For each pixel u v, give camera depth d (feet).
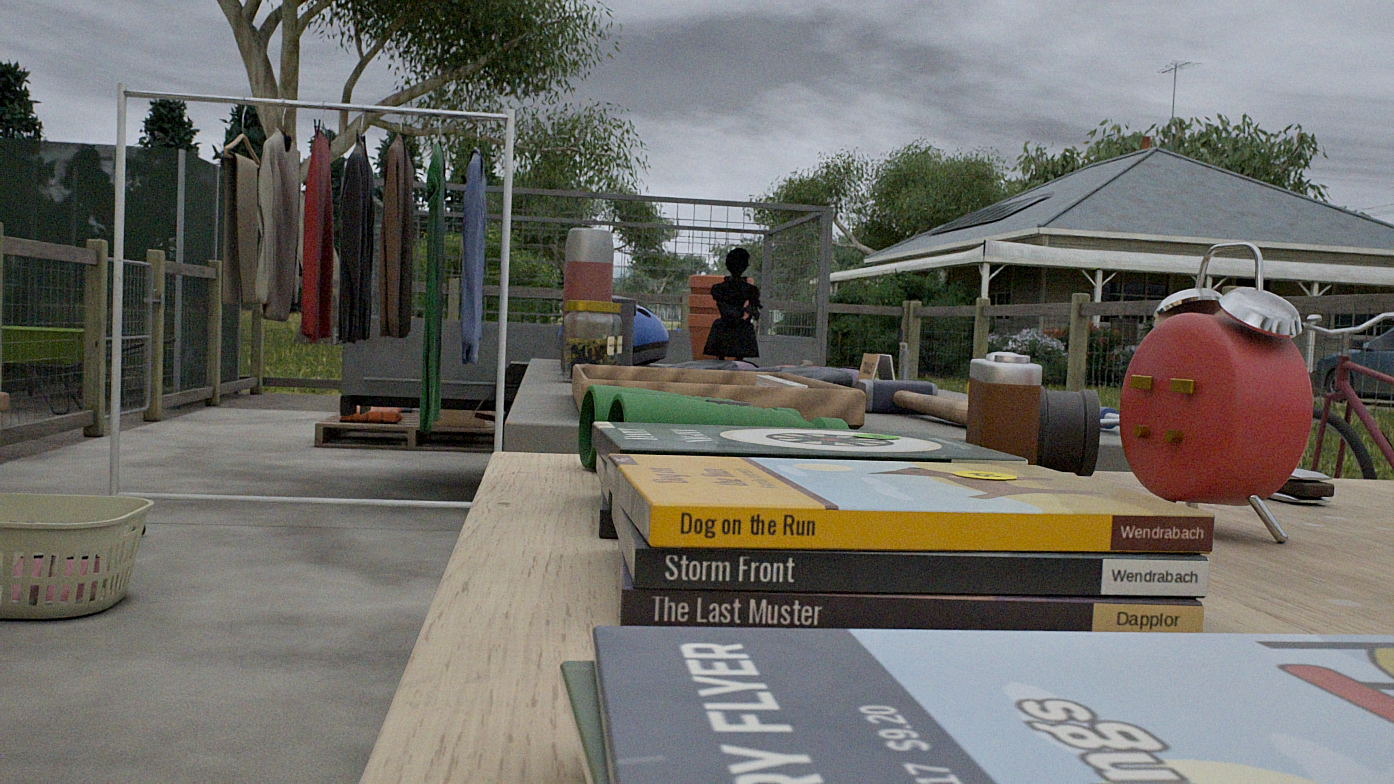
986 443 2.500
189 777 7.182
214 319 33.127
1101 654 0.855
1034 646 0.869
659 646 0.822
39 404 31.257
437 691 1.019
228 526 15.370
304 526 15.630
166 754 7.528
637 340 8.774
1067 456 2.600
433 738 0.905
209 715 8.284
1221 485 1.990
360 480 20.098
